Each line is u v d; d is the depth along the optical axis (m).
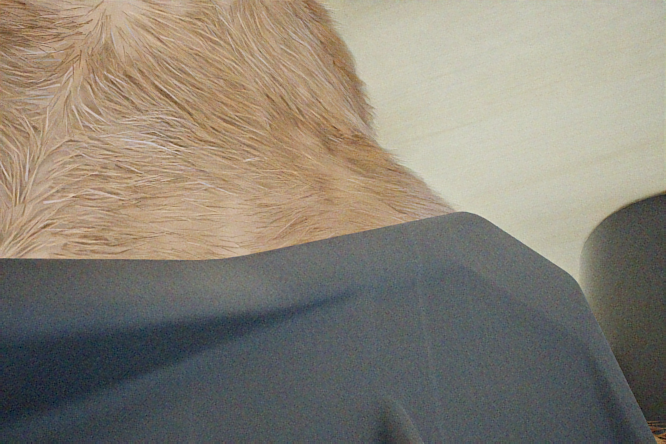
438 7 0.246
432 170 0.279
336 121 0.136
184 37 0.125
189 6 0.126
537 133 0.267
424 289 0.082
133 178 0.118
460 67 0.256
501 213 0.286
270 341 0.067
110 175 0.117
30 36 0.117
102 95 0.118
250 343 0.065
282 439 0.062
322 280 0.071
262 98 0.127
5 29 0.116
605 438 0.084
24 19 0.118
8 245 0.116
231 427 0.060
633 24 0.242
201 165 0.120
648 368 0.247
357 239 0.079
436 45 0.253
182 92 0.121
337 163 0.125
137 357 0.055
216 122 0.123
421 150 0.275
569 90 0.257
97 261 0.052
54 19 0.120
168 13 0.125
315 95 0.135
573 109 0.260
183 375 0.060
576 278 0.299
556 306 0.094
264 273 0.067
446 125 0.269
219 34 0.128
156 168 0.118
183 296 0.055
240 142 0.123
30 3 0.119
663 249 0.264
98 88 0.118
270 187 0.121
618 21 0.242
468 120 0.267
